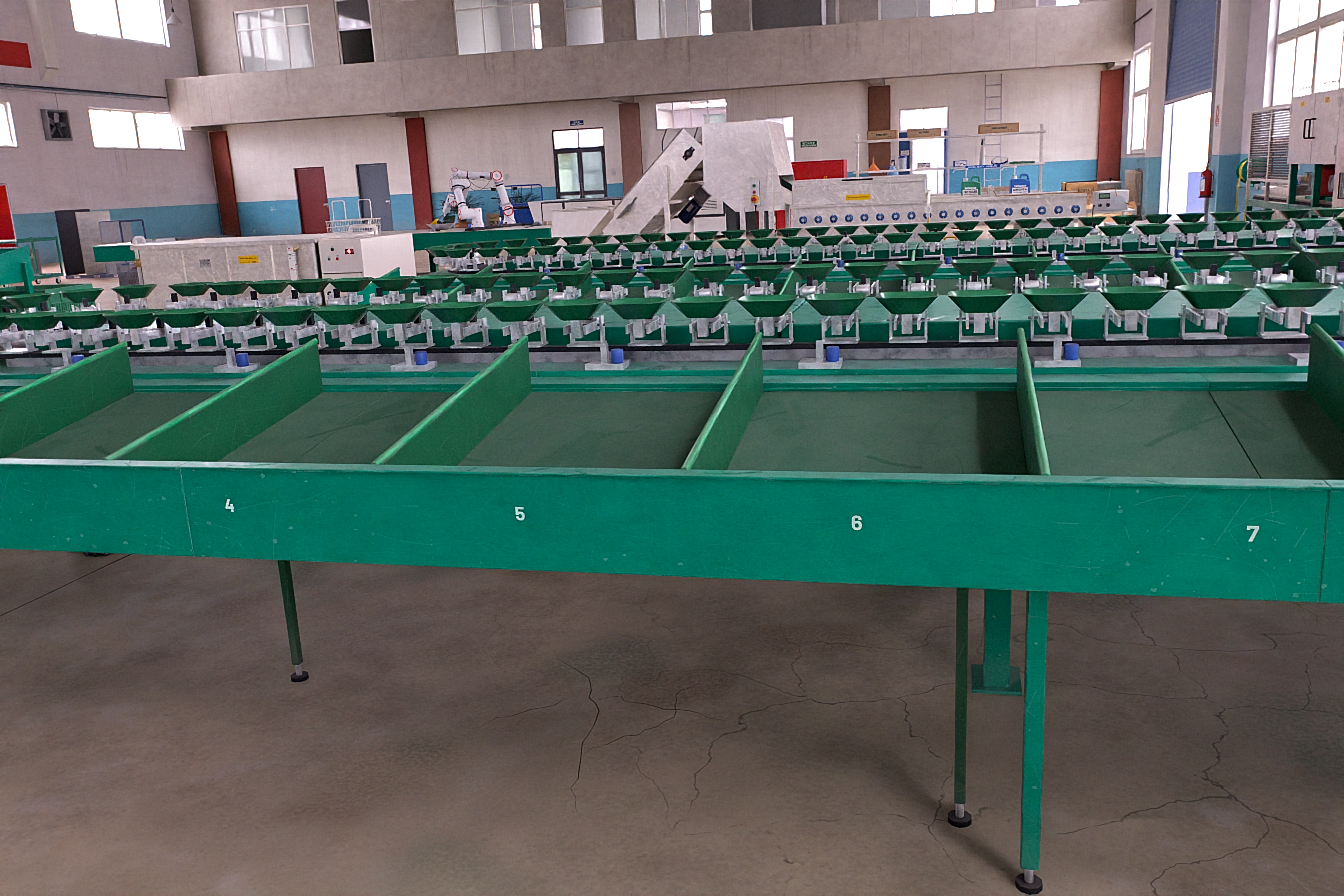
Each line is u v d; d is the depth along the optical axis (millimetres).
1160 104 20914
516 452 2354
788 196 9198
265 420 2622
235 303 4070
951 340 2697
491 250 5889
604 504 1866
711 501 1818
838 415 2395
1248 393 2312
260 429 2603
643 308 2727
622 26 28959
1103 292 2468
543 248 5815
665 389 2637
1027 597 1860
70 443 2656
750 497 1800
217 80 30437
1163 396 2337
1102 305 2909
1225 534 1635
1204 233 5622
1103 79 26429
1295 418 2169
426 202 31337
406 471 1935
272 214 32706
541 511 1898
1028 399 2020
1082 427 2218
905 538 1754
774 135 9216
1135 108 25441
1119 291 2547
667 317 3119
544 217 24089
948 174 27864
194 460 2378
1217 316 2452
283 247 9583
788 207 9958
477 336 3081
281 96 30091
